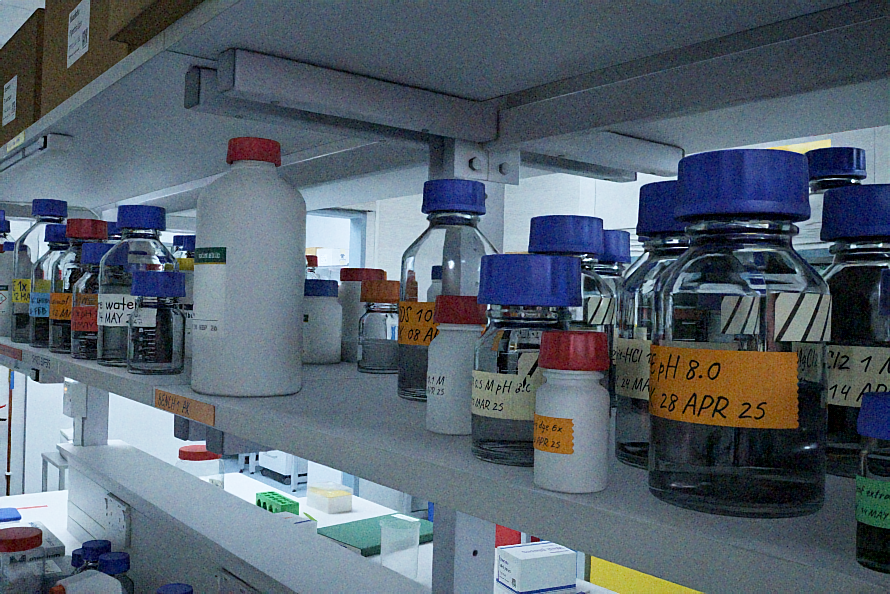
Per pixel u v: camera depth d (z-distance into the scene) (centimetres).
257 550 126.7
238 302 65.7
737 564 27.3
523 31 65.8
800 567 25.6
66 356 104.0
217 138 113.0
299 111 84.1
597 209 390.8
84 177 153.3
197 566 143.7
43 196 184.6
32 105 121.8
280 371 67.2
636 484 36.9
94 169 143.3
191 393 67.6
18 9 345.2
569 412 34.8
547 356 35.5
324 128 86.6
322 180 120.6
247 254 65.8
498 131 90.4
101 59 92.3
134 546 170.5
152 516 162.0
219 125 104.5
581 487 34.7
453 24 64.6
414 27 65.6
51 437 420.2
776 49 64.7
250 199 65.9
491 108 89.4
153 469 184.2
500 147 90.7
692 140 105.7
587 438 34.8
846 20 64.7
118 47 87.3
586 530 32.6
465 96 86.8
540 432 35.6
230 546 128.3
